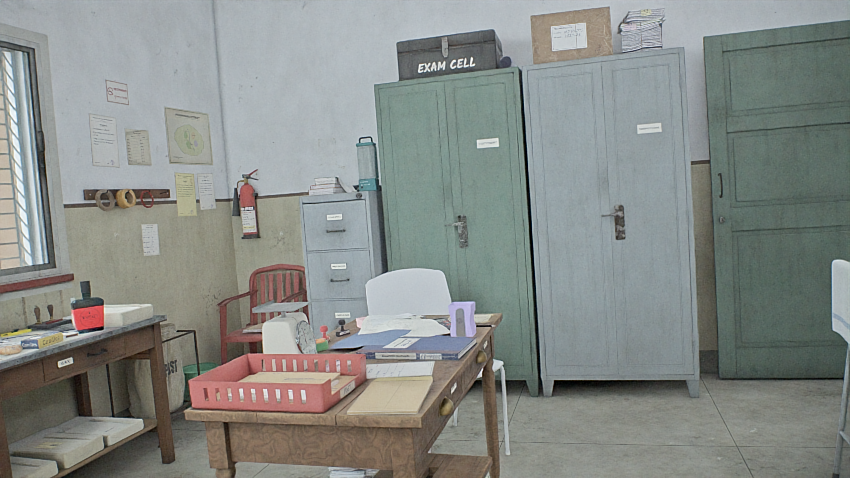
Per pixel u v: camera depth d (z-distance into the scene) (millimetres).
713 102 3703
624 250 3576
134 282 3758
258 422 1497
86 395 3269
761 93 3630
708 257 3934
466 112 3751
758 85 3631
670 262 3516
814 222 3602
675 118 3447
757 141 3658
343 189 4103
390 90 3863
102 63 3589
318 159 4576
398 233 3922
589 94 3557
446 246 3848
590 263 3632
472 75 3723
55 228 3212
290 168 4641
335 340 2252
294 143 4616
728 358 3795
